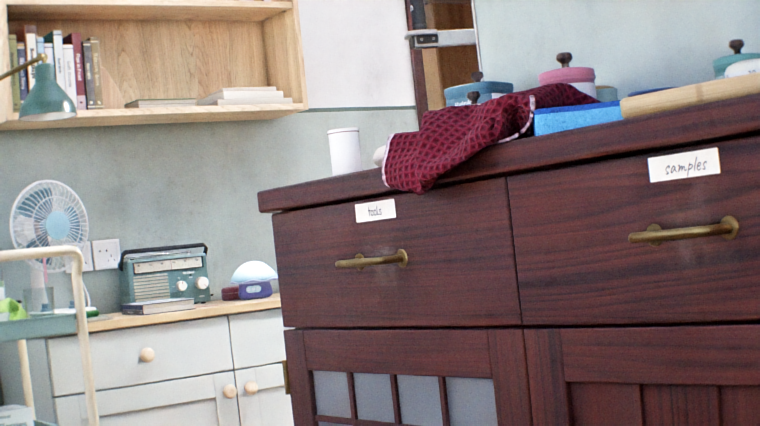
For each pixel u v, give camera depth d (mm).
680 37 1420
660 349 974
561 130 1096
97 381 2799
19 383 2951
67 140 3271
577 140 1022
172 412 2915
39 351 2790
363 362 1337
